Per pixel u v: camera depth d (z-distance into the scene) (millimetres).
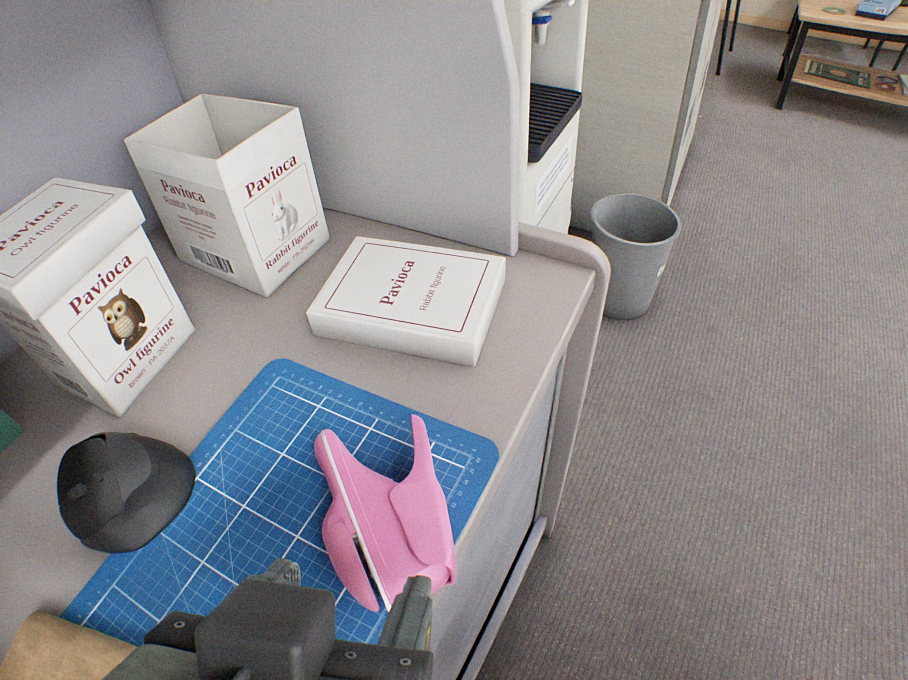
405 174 536
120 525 346
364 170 556
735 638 885
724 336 1365
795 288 1474
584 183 1560
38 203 392
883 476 1066
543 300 510
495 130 455
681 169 1806
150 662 142
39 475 405
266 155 461
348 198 597
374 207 589
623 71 1267
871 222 1682
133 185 579
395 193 561
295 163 497
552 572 999
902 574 925
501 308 506
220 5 474
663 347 1351
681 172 1896
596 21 1206
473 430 421
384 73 459
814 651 853
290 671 131
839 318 1388
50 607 332
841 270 1520
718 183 1845
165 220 532
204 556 356
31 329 372
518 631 929
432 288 484
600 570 995
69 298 366
